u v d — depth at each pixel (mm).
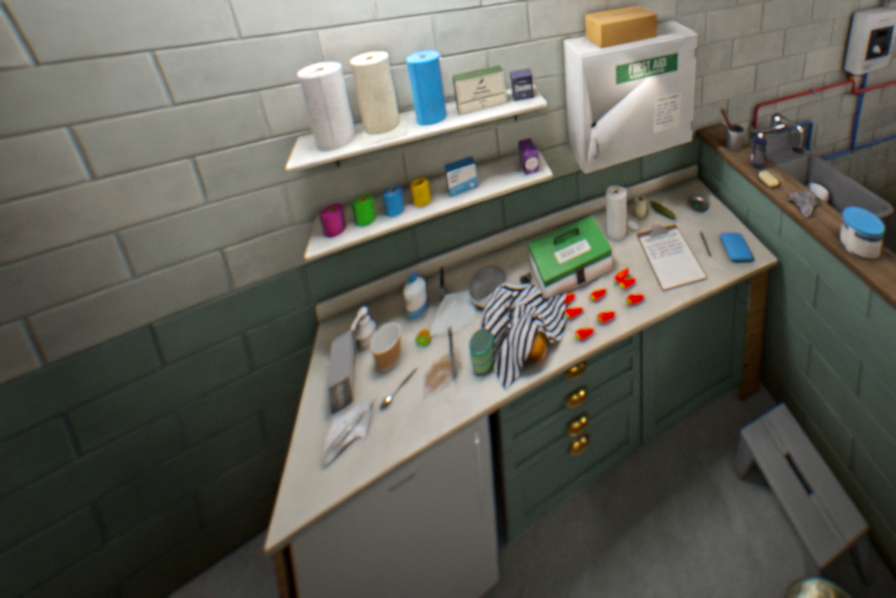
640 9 2057
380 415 1613
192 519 1963
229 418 1900
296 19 1561
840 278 1859
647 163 2479
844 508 1920
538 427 1806
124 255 1589
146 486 1852
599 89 1923
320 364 1775
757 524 2047
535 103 1846
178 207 1599
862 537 1885
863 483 1988
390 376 1714
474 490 1720
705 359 2185
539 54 1994
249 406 1919
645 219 2351
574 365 1795
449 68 1836
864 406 1896
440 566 1741
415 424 1581
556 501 1963
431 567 1723
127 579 1932
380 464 1503
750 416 2355
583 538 2007
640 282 2012
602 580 1921
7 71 1354
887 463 1857
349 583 1583
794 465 2208
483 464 1706
